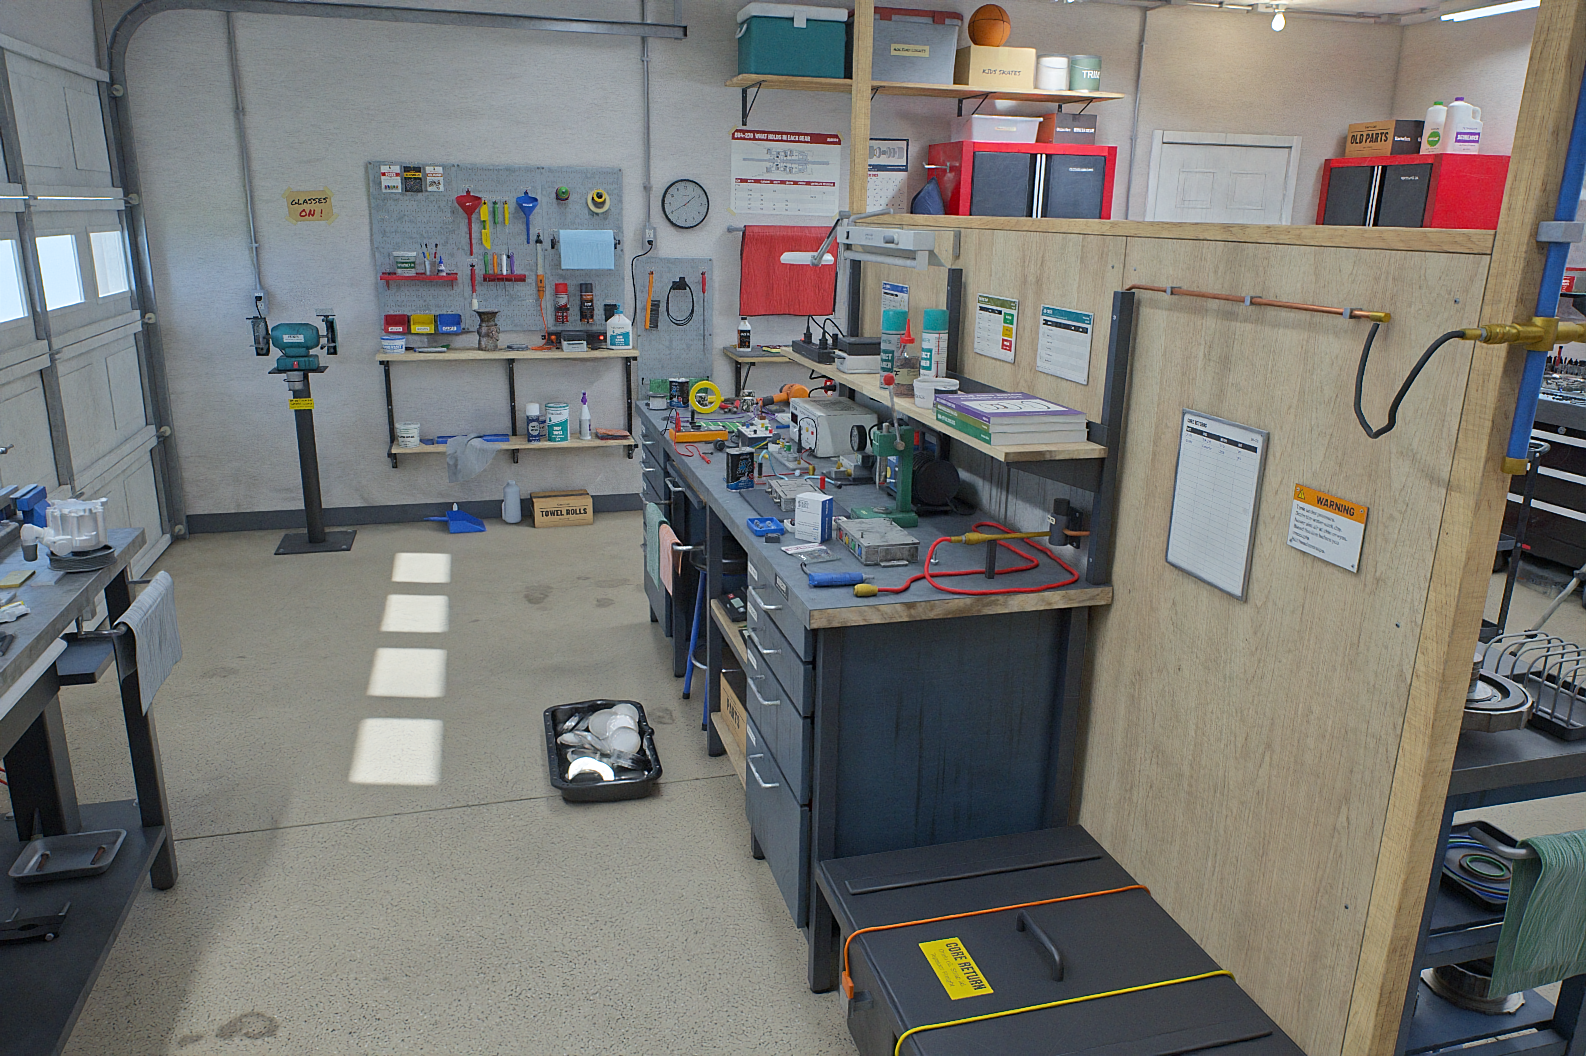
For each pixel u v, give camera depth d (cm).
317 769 330.4
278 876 277.8
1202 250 194.4
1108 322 224.6
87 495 430.6
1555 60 129.5
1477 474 142.9
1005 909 208.2
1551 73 130.1
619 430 593.9
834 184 598.4
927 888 214.6
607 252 559.4
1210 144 651.1
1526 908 160.1
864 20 354.4
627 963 248.5
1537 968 163.5
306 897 269.7
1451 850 196.2
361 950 251.0
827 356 328.9
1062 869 221.7
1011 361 265.6
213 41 505.0
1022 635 232.8
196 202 520.6
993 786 241.4
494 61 538.1
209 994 236.2
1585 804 324.6
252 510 564.3
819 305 604.7
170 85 505.2
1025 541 255.9
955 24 549.5
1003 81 568.8
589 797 312.2
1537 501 505.1
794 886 238.7
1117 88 626.6
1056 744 239.7
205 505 557.7
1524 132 133.8
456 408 577.5
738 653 294.6
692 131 571.5
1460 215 601.4
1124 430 221.2
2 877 244.8
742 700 313.4
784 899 248.1
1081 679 243.1
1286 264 174.5
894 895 212.2
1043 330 249.7
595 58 549.8
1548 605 493.4
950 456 298.6
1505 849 159.3
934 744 234.4
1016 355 263.8
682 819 307.3
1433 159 594.3
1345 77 663.0
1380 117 676.7
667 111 565.6
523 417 588.0
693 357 601.7
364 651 417.6
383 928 258.8
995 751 239.0
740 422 388.9
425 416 574.5
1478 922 176.9
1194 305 197.4
